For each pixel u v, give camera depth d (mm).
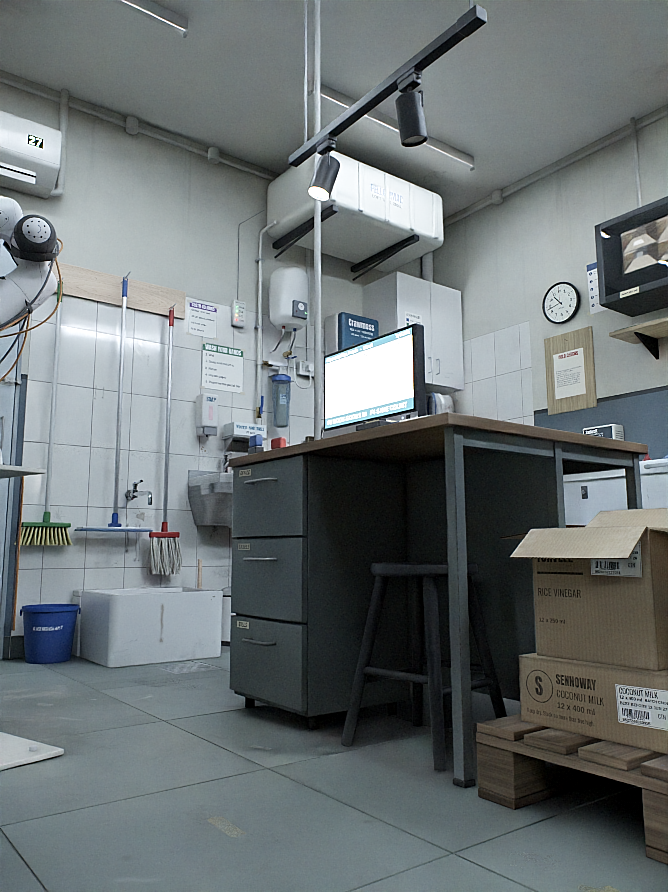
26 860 1108
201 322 3996
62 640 3089
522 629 1809
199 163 4124
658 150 3797
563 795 1397
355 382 2264
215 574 3857
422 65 1980
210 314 4037
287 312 4096
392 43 3325
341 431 2297
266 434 4169
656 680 1210
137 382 3725
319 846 1159
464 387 4775
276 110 3829
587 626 1344
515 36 3282
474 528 1968
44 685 2560
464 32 1852
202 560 3821
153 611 3063
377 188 4127
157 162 3959
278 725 1964
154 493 3705
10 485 3284
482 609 1919
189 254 4008
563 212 4255
